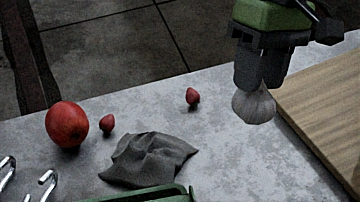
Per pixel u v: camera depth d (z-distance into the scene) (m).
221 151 1.196
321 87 1.254
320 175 1.153
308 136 1.181
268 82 1.004
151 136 1.190
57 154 1.208
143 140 1.189
